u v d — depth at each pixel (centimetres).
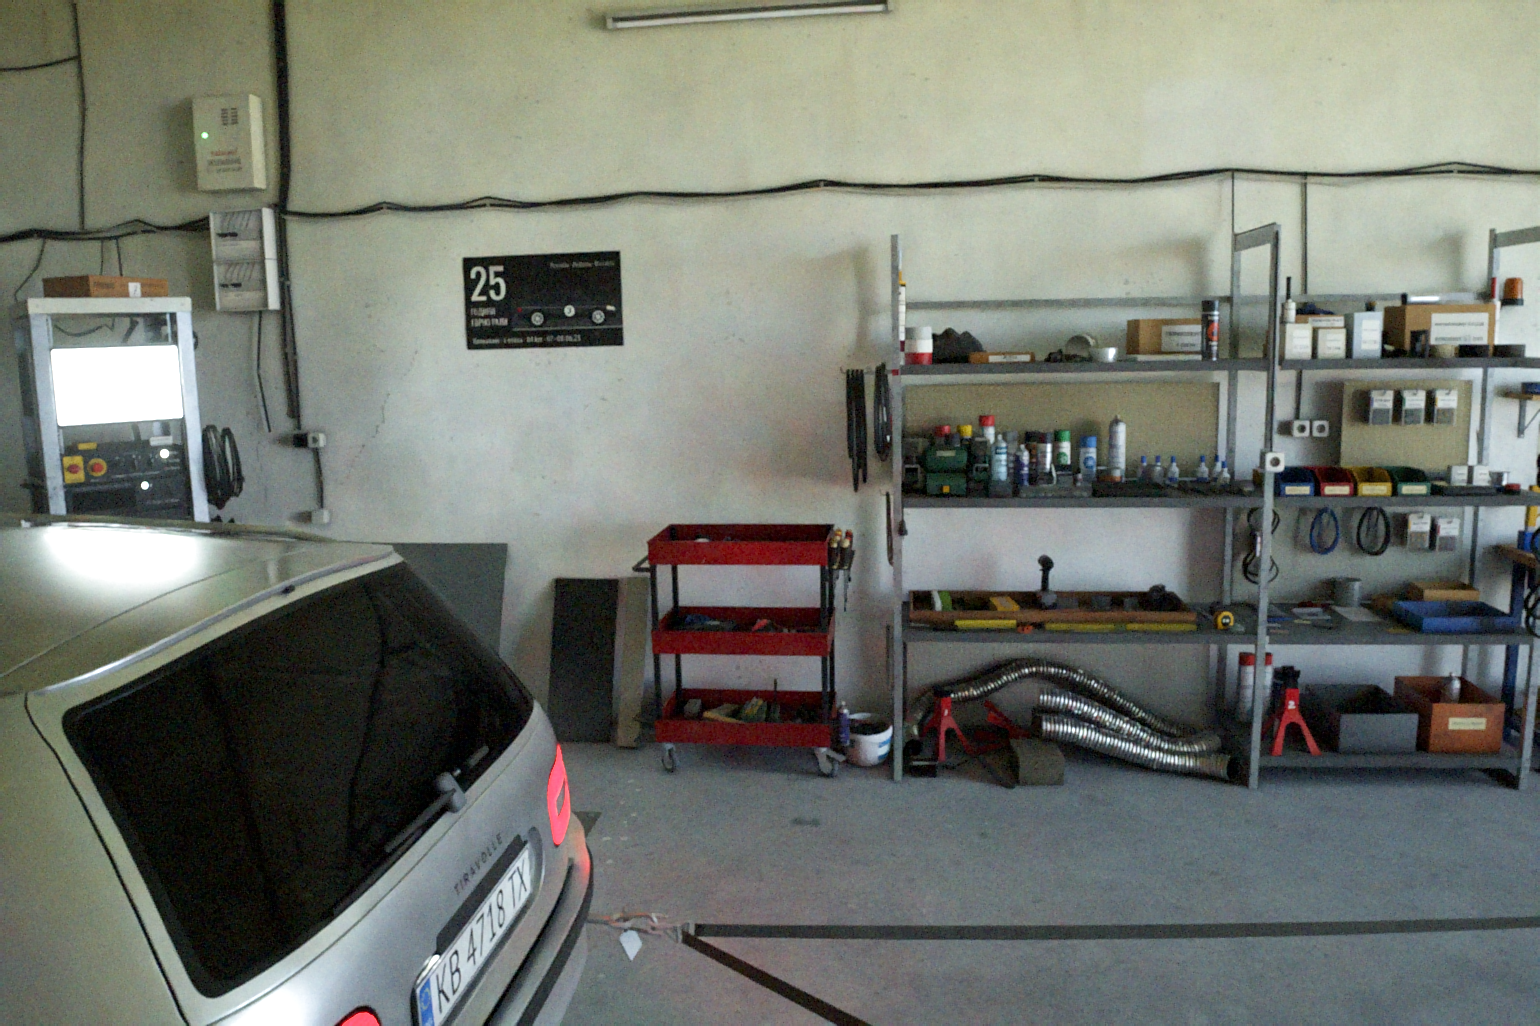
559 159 470.6
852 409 419.7
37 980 123.4
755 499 480.4
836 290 462.5
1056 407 448.9
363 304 492.5
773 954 307.4
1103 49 433.6
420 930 168.5
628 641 481.8
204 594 177.5
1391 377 436.2
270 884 246.1
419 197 481.6
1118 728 437.1
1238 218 435.8
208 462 456.8
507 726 224.6
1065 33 434.7
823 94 451.4
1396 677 434.3
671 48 457.2
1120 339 449.3
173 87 490.2
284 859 256.6
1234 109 429.9
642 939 316.8
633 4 456.6
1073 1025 269.9
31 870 127.7
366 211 483.9
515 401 489.1
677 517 486.5
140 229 502.6
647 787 428.6
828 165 455.4
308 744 275.1
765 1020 276.4
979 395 452.5
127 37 489.9
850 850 370.8
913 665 473.0
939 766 442.6
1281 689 416.2
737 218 463.8
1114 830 379.1
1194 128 433.2
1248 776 410.5
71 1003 123.7
